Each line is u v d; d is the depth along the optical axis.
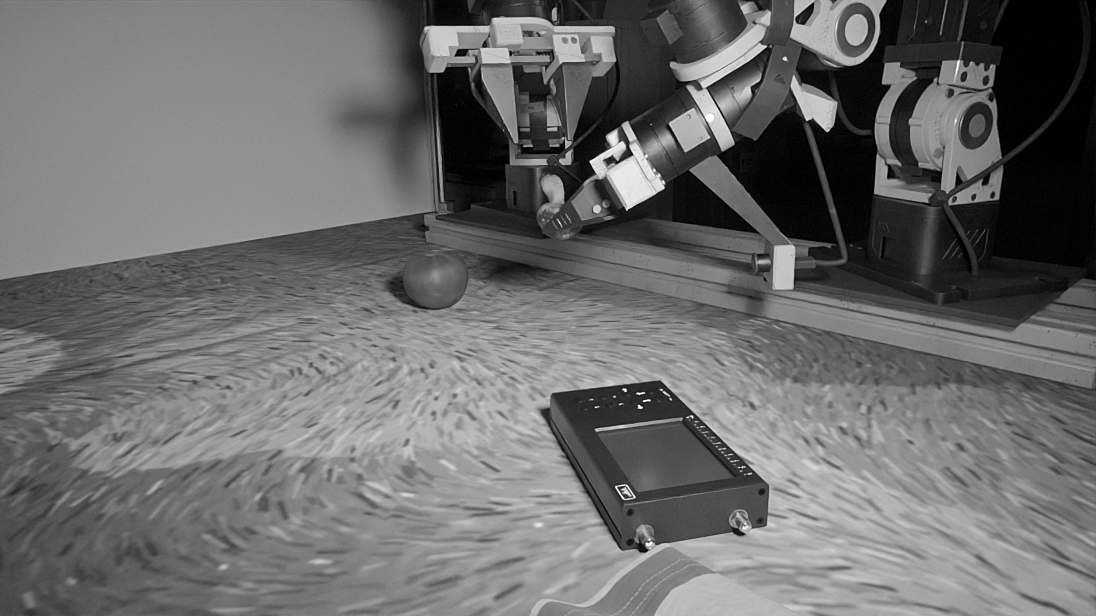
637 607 0.331
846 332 0.672
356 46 1.189
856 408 0.530
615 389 0.505
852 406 0.533
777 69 0.534
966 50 0.601
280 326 0.730
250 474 0.456
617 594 0.339
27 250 0.937
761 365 0.611
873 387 0.564
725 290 0.759
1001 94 12.063
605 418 0.462
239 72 1.073
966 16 0.601
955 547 0.375
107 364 0.639
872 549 0.374
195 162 1.054
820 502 0.415
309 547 0.384
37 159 0.927
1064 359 0.565
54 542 0.393
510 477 0.447
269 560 0.374
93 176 0.972
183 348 0.674
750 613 0.318
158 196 1.029
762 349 0.646
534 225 0.937
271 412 0.541
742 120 0.550
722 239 0.899
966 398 0.543
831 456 0.464
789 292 0.703
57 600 0.349
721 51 0.526
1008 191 7.216
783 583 0.350
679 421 0.461
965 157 0.629
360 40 1.192
